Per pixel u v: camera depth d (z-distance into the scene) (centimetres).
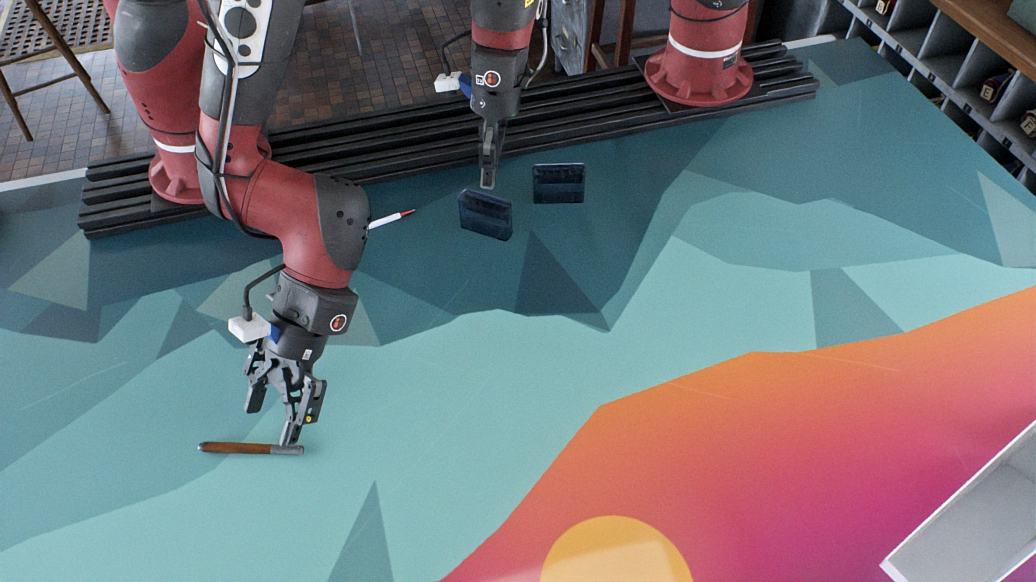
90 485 94.4
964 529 87.5
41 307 114.4
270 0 74.8
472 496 92.1
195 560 87.7
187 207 122.5
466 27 336.7
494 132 107.3
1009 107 154.3
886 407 99.0
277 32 77.1
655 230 122.1
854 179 129.1
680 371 103.6
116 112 300.0
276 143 134.5
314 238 85.4
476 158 133.1
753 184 128.9
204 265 119.4
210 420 100.3
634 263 117.3
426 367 105.1
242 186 83.5
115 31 100.3
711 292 113.0
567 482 93.0
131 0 95.8
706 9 126.7
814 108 142.9
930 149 133.9
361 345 108.0
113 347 108.9
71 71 320.8
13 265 120.5
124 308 113.8
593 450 95.9
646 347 106.5
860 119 140.2
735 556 86.4
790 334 107.4
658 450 95.6
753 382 102.1
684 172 131.5
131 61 101.8
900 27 180.4
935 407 98.8
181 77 106.7
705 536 88.0
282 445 92.5
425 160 130.4
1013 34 148.5
